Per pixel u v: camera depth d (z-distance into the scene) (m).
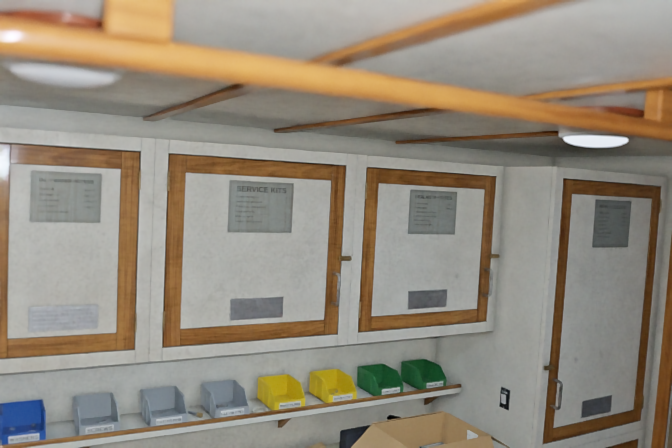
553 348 2.016
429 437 2.162
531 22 0.634
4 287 1.432
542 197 2.007
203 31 0.748
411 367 2.324
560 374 2.049
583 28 0.643
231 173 1.681
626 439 2.252
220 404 2.017
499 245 2.174
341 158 1.841
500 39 0.712
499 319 2.169
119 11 0.548
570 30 0.654
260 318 1.756
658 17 0.585
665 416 2.234
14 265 1.442
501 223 2.168
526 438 2.045
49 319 1.485
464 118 1.494
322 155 1.810
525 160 2.641
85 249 1.518
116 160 1.533
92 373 1.841
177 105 1.523
